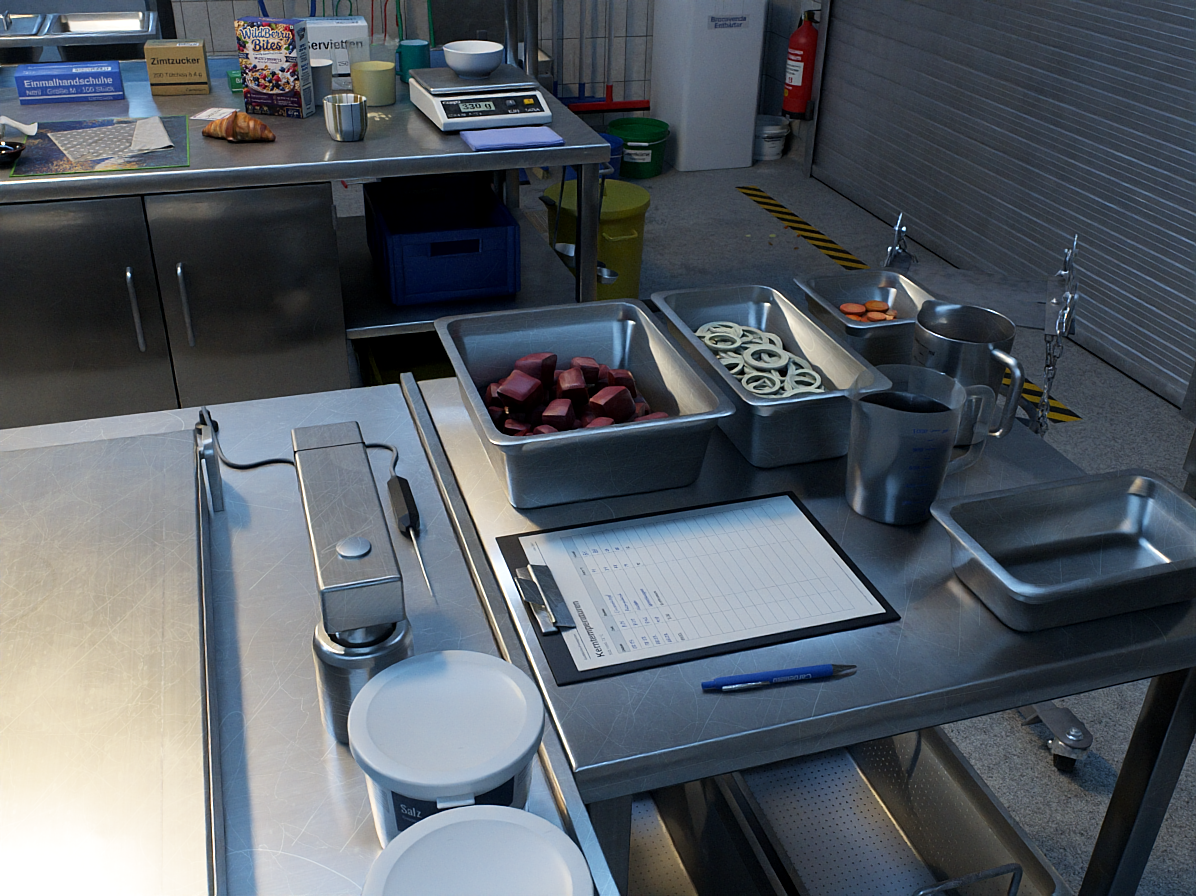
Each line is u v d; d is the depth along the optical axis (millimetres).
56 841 745
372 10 4969
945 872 1689
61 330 2303
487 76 2615
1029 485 1158
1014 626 1053
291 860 818
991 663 1020
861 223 4819
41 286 2250
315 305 2438
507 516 1206
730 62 5208
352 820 850
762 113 5898
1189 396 3346
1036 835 2011
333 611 837
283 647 1017
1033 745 2200
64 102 2650
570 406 1290
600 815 963
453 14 5177
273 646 1018
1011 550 1164
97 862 732
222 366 2440
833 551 1156
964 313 1379
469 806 728
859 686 990
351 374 3071
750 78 5274
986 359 1293
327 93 2674
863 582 1115
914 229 4610
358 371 3087
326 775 888
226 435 1339
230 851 823
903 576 1130
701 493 1254
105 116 2555
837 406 1266
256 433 1345
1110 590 1042
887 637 1048
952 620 1072
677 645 1025
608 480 1220
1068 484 1162
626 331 1460
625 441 1190
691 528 1186
